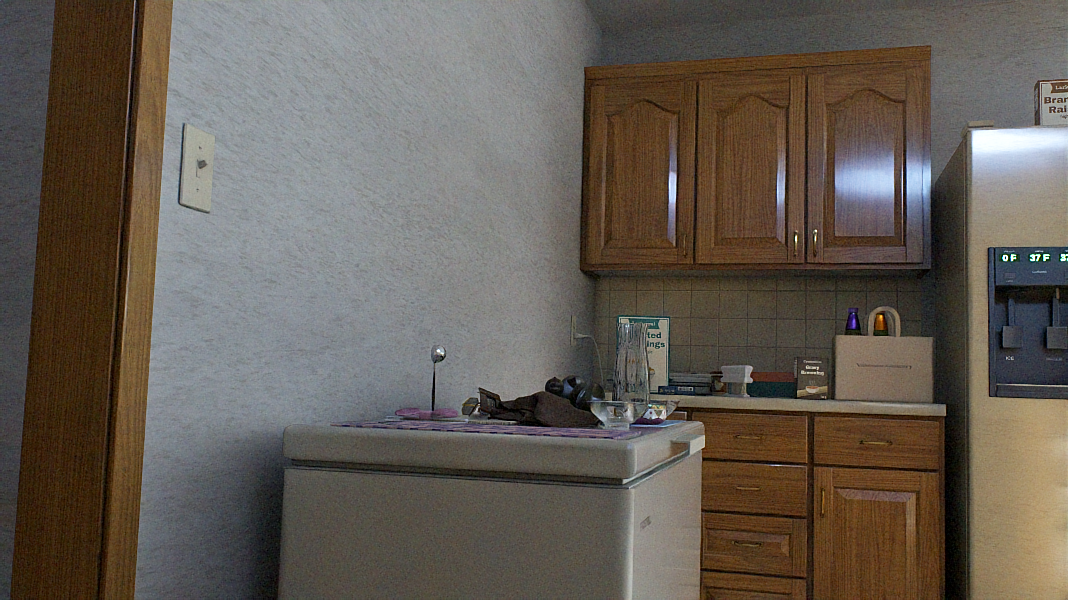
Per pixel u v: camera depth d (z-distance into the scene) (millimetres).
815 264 3438
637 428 1702
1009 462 2781
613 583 1279
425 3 2164
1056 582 2721
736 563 3114
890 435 3020
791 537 3076
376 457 1389
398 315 2032
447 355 2316
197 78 1352
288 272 1595
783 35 3844
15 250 1387
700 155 3567
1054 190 2813
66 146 1233
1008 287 2852
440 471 1374
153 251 1244
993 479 2789
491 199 2634
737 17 3860
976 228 2862
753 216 3495
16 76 1415
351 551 1386
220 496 1413
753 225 3492
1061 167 2814
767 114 3514
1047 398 2765
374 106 1910
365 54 1869
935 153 3646
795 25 3835
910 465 2996
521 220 2918
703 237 3536
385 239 1966
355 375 1838
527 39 2966
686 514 1905
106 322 1191
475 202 2506
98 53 1232
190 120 1337
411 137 2092
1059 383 2860
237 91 1447
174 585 1310
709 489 3158
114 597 1178
